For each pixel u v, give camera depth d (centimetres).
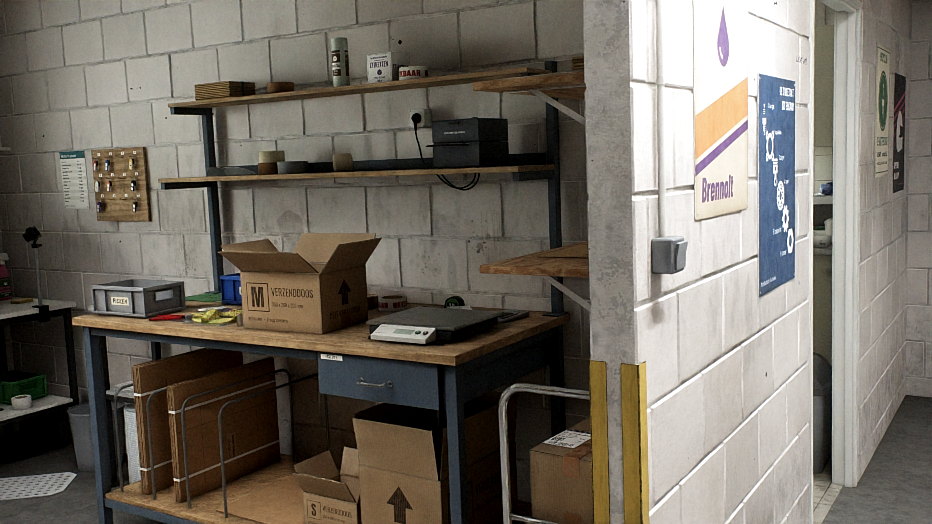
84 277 469.6
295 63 374.2
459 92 332.2
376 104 353.6
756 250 240.6
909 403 502.9
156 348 390.8
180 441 343.4
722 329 217.7
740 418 231.4
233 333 303.1
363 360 275.4
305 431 395.3
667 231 182.6
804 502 298.3
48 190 477.9
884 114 421.7
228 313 335.6
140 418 352.7
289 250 388.3
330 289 297.3
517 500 315.8
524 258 207.3
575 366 318.9
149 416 346.5
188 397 346.0
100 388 356.2
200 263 420.1
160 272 436.4
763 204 243.9
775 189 254.4
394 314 297.0
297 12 371.1
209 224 405.2
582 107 306.7
